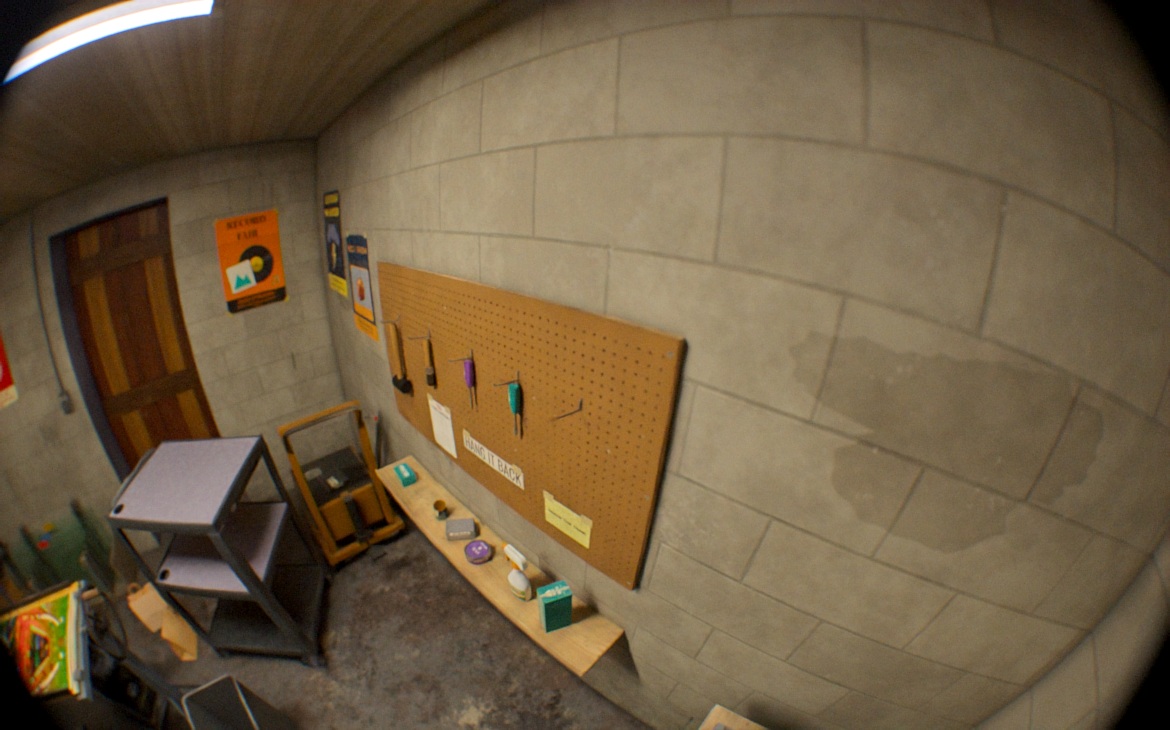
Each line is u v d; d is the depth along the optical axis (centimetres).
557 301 79.5
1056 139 15.4
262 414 201.7
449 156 90.6
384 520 220.1
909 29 24.0
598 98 58.4
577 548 98.4
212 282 155.5
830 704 57.1
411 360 135.0
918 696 40.7
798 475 54.9
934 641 39.4
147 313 137.3
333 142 155.3
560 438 88.4
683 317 61.7
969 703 30.5
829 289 45.1
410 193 109.2
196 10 21.8
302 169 179.1
